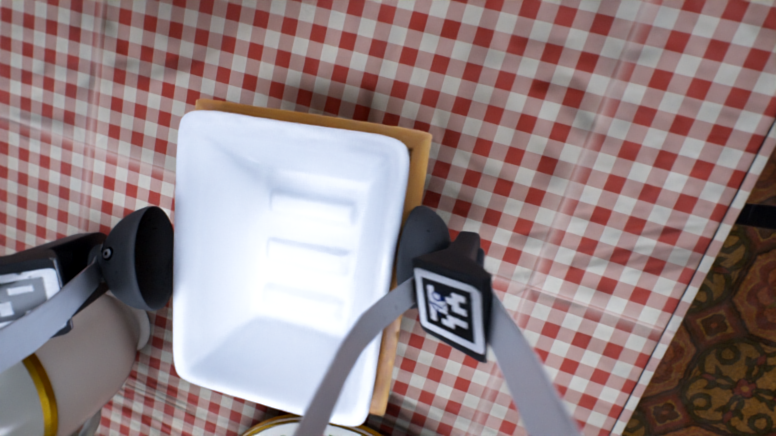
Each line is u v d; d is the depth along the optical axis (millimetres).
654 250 121
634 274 124
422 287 66
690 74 110
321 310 120
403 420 151
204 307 108
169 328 165
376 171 94
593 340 130
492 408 143
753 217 417
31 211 166
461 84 122
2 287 60
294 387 105
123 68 144
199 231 100
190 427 174
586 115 117
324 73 130
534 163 123
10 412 137
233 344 117
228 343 117
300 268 122
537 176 123
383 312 59
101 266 87
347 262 117
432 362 144
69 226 164
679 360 831
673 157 115
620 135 116
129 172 153
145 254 106
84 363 120
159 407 175
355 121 95
